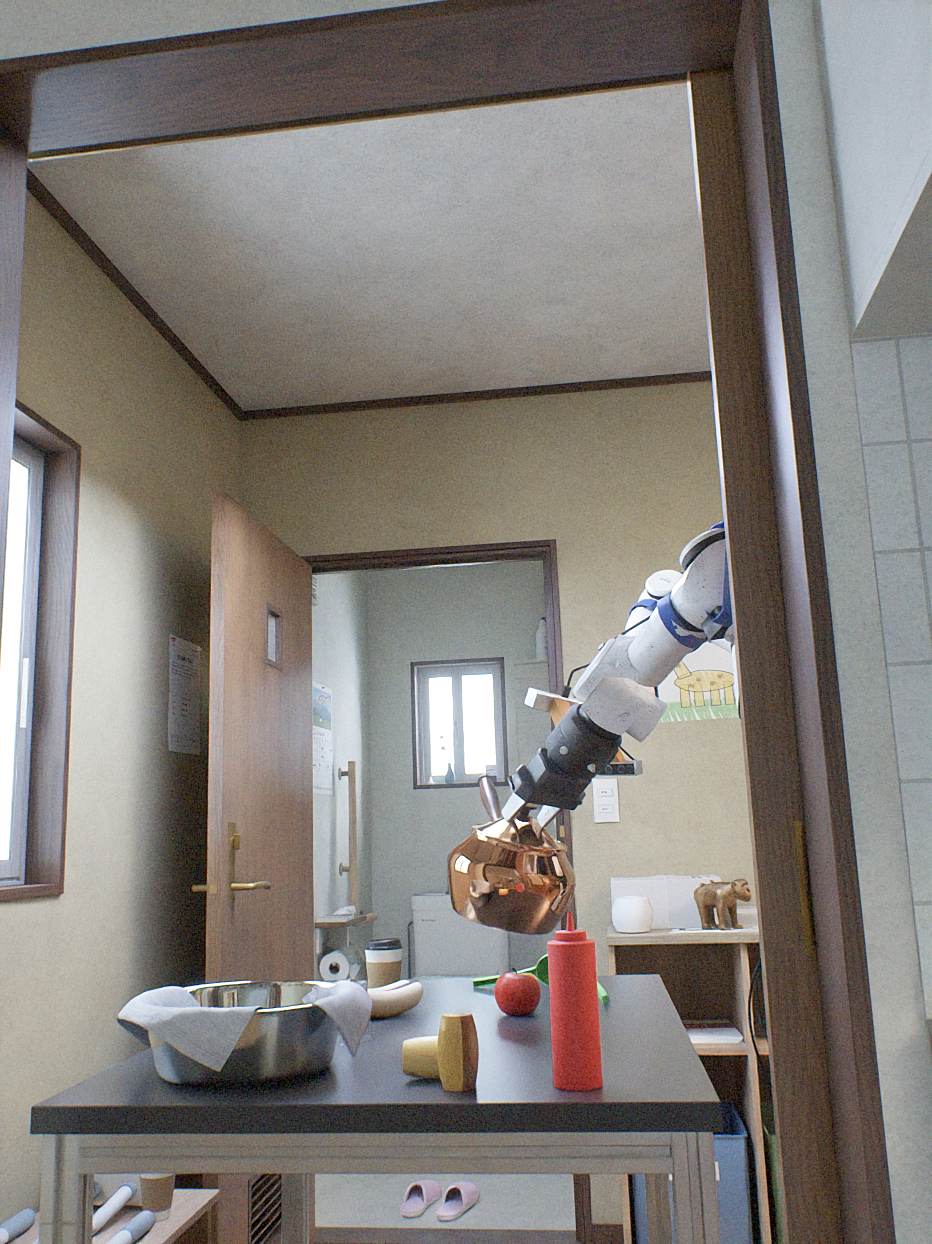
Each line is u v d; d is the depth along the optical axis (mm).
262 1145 1183
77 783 2237
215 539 2533
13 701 2146
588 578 3159
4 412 1224
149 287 2624
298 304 2732
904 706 922
